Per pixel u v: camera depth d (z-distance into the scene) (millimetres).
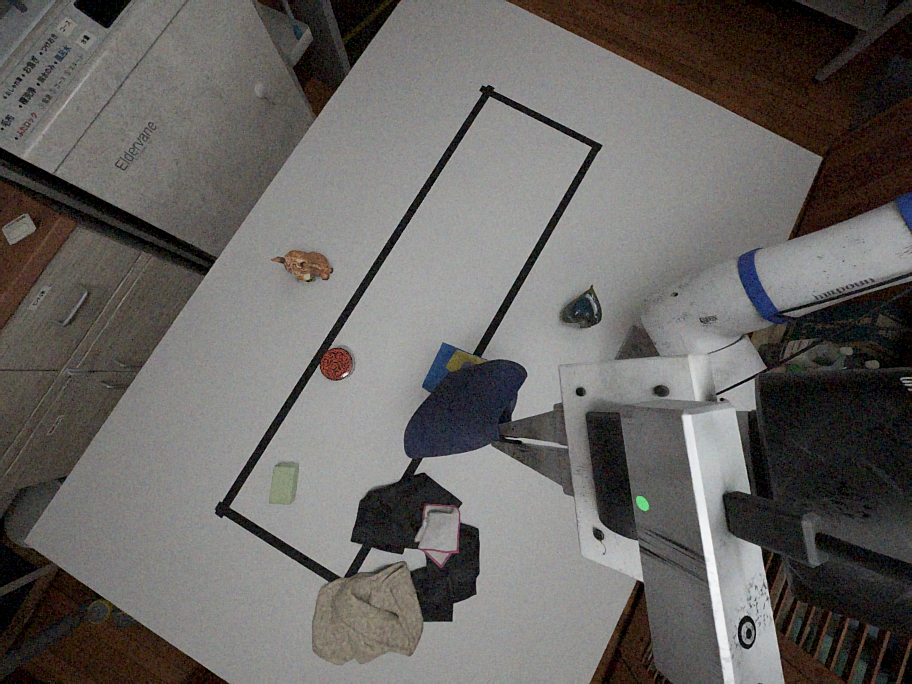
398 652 617
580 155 806
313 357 732
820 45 1677
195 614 658
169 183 697
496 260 767
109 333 821
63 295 691
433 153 803
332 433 710
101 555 672
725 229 783
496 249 771
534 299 755
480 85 831
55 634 948
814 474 103
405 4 863
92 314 762
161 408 714
